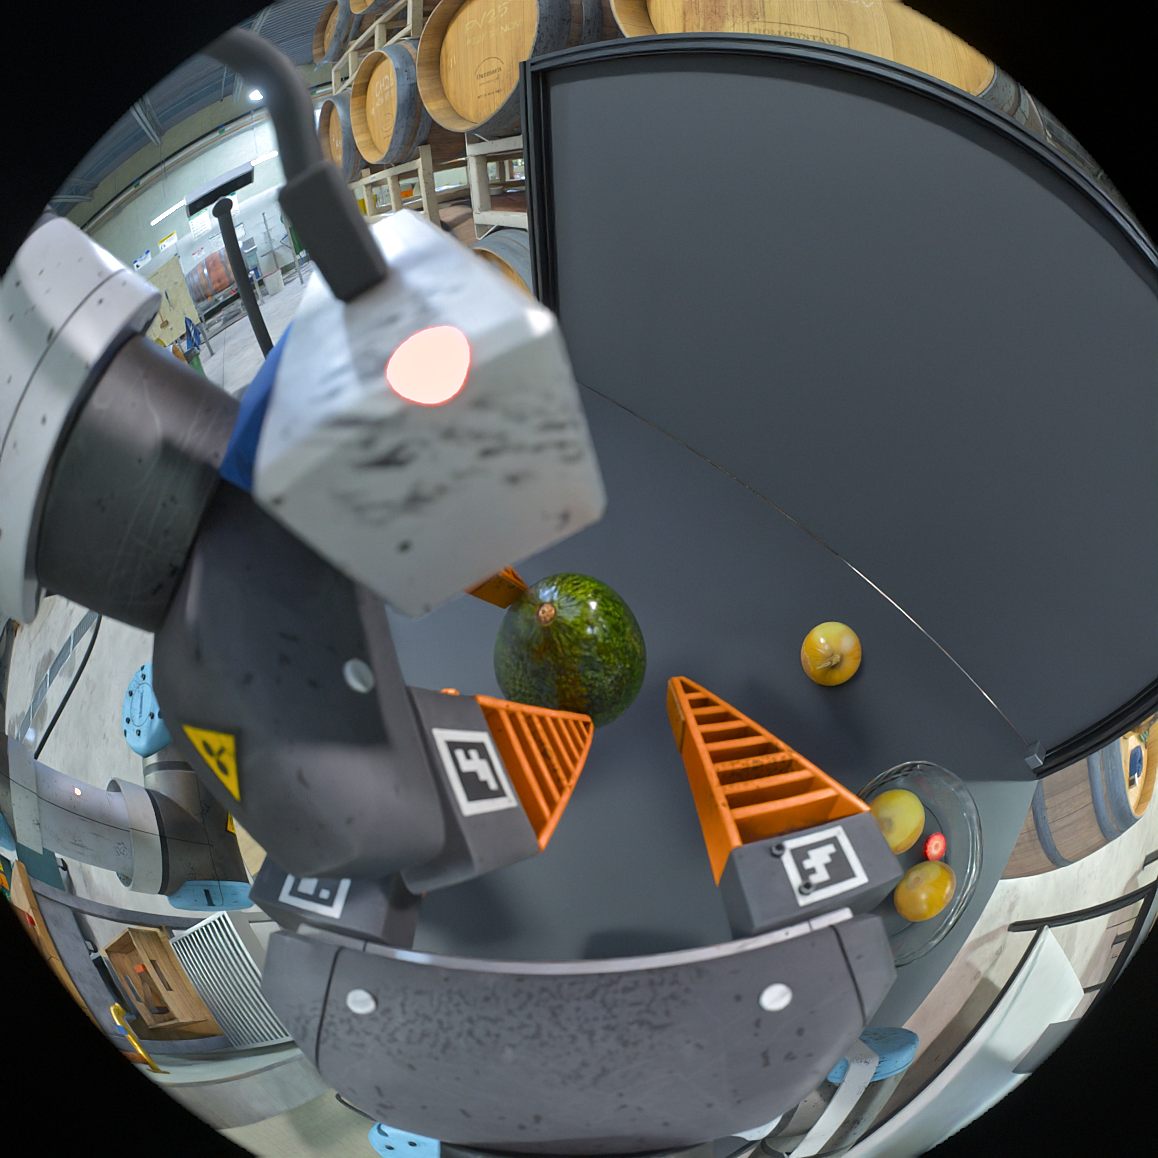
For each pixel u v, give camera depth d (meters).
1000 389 0.249
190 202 0.159
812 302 0.368
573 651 0.145
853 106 0.144
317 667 0.056
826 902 0.065
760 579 0.539
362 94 0.627
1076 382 0.161
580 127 0.367
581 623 0.144
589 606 0.146
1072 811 0.344
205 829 0.200
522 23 0.254
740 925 0.073
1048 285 0.130
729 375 0.529
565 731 0.137
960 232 0.178
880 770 0.394
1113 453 0.151
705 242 0.409
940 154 0.124
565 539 0.577
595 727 0.181
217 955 0.459
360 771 0.052
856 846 0.077
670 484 0.632
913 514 0.423
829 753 0.413
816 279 0.344
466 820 0.070
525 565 0.555
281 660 0.050
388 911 0.070
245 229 4.003
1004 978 0.415
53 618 1.266
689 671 0.474
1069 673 0.283
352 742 0.054
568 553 0.564
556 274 0.633
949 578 0.417
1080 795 0.336
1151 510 0.118
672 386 0.622
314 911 0.064
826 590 0.529
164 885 0.135
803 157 0.239
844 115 0.162
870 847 0.075
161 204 2.026
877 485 0.446
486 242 0.835
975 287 0.206
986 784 0.357
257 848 0.331
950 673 0.451
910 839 0.288
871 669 0.464
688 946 0.311
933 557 0.426
